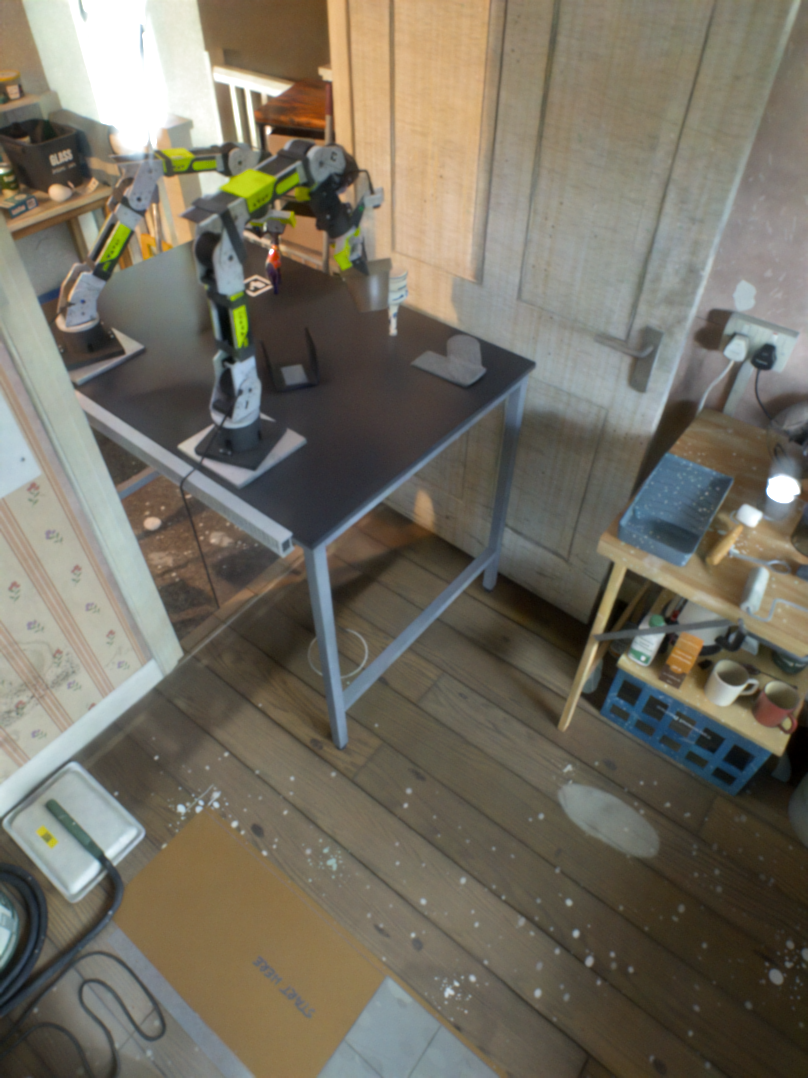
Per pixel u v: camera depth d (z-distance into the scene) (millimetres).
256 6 3290
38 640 1656
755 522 1411
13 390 1323
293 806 1839
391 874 1726
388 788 1873
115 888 1670
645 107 1263
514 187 1521
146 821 1809
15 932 1597
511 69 1379
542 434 1887
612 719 2001
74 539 1604
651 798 1859
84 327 1612
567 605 2237
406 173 1687
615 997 1552
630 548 1390
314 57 3687
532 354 1752
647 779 1894
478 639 2201
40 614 1625
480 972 1584
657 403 1598
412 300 1913
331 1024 1512
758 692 1738
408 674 2113
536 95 1376
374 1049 1481
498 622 2246
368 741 1965
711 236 1315
